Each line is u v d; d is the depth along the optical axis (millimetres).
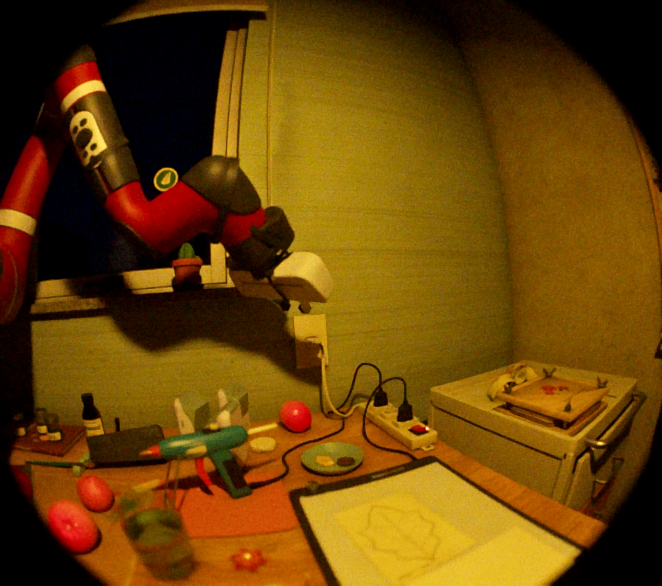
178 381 656
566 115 620
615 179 527
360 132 787
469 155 915
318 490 393
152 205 399
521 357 945
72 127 309
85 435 522
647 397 464
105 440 414
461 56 933
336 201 768
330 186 762
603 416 363
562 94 602
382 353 814
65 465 365
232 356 696
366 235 795
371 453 519
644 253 481
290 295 547
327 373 768
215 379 684
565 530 212
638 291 511
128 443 433
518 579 166
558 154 698
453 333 889
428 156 858
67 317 563
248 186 427
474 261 914
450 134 890
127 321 617
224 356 691
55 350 549
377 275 806
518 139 835
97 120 323
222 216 418
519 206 899
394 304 823
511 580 169
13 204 332
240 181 413
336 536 295
